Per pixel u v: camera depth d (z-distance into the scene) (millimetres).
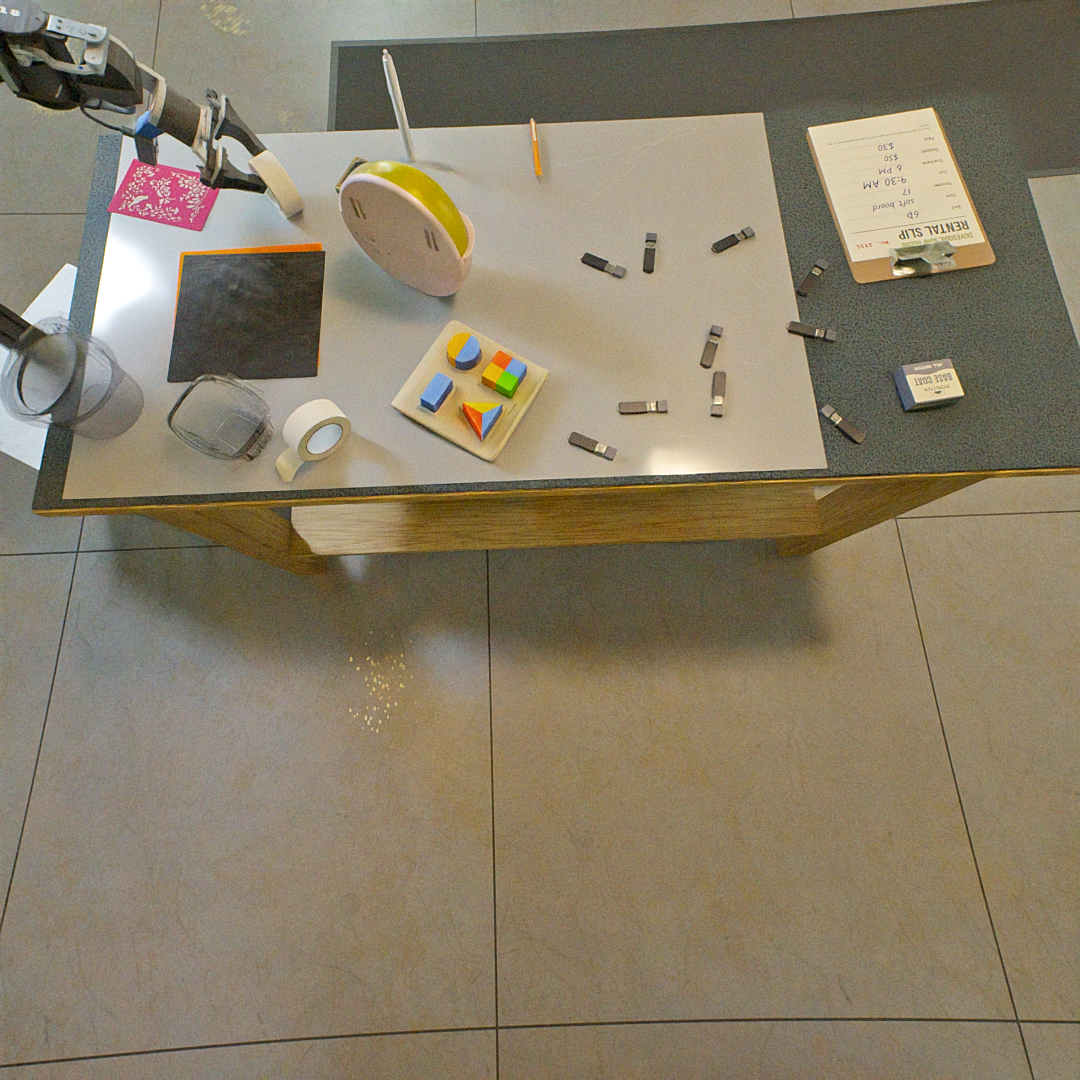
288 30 2112
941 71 2013
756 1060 1285
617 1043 1295
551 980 1326
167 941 1358
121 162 953
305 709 1489
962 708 1470
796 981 1321
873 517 1185
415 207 703
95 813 1432
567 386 836
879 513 1153
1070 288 1788
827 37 2064
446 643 1529
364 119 1999
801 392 830
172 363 852
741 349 849
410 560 1589
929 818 1405
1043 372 833
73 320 876
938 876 1373
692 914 1357
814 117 962
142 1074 1296
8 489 1659
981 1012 1306
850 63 2031
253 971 1340
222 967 1343
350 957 1343
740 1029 1299
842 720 1466
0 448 1178
